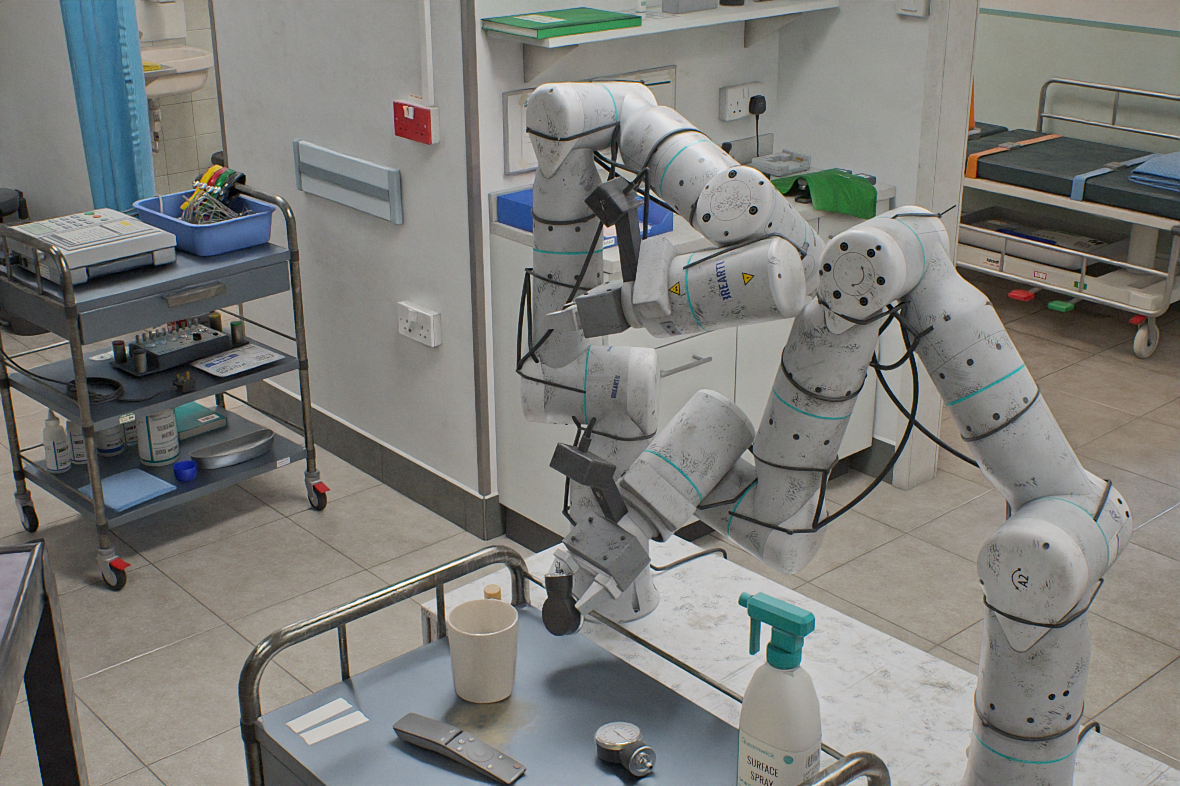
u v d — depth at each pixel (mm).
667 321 1817
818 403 1796
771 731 1525
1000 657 1735
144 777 2967
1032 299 5712
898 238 1708
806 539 1891
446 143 3574
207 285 3633
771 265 1737
